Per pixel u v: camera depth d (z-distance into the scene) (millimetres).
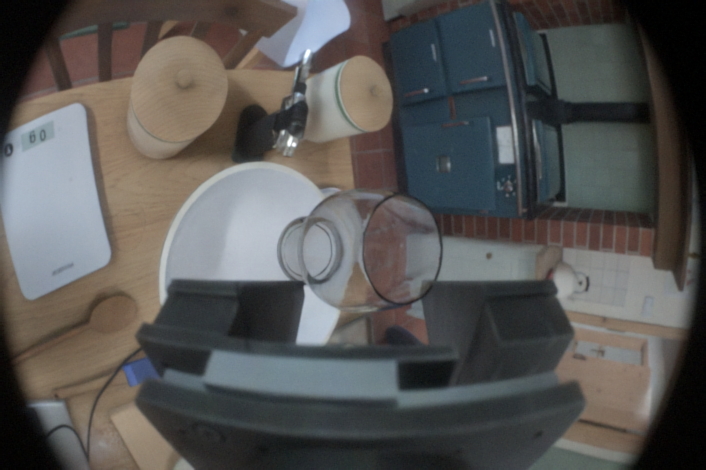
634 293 1312
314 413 53
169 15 337
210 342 66
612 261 1420
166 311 78
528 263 1385
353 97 446
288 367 61
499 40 1109
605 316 1491
